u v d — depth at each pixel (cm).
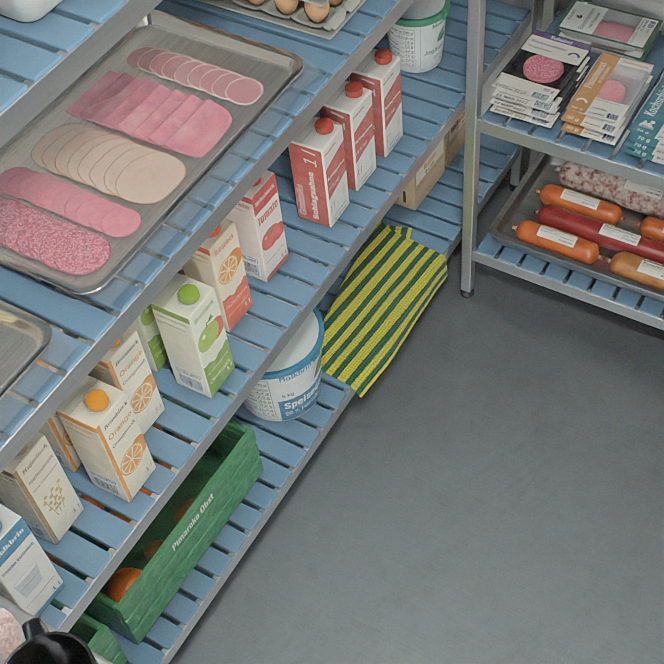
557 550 208.9
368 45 165.9
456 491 218.7
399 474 222.2
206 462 206.8
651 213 235.7
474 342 242.2
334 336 224.2
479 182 250.3
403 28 208.4
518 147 257.4
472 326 245.2
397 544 212.2
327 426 212.5
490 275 254.4
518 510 215.0
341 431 229.9
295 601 206.3
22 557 139.5
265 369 176.7
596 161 199.7
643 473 218.1
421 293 231.7
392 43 214.2
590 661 194.8
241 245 180.1
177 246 139.3
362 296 230.5
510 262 234.2
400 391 235.3
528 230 233.1
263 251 178.9
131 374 156.7
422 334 244.8
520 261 256.4
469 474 221.0
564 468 220.2
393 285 231.7
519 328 243.8
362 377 218.2
